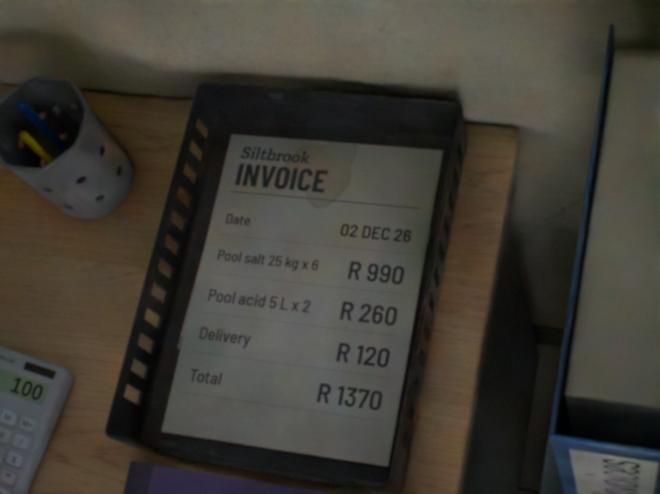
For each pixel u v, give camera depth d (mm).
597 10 885
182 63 1117
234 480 992
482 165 1088
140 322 1044
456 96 1067
